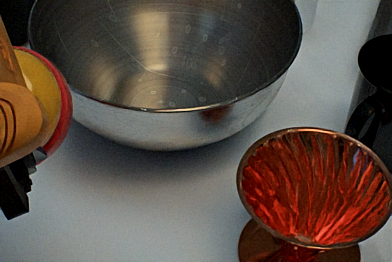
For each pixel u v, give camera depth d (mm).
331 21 829
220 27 744
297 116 717
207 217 625
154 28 754
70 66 699
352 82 756
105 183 647
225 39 741
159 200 636
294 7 657
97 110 577
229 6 737
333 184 583
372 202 550
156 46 755
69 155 669
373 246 609
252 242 604
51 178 648
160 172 659
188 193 643
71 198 633
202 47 750
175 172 659
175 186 648
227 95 723
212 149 681
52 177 649
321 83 753
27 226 610
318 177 588
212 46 746
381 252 605
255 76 705
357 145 569
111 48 739
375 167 557
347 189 577
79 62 710
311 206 595
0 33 384
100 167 660
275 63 688
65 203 629
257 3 713
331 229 585
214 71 742
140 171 659
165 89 735
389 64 672
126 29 747
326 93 742
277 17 691
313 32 813
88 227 612
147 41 753
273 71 686
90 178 650
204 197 640
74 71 701
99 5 730
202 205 634
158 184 649
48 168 656
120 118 573
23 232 605
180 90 735
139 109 556
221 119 584
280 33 688
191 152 677
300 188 592
